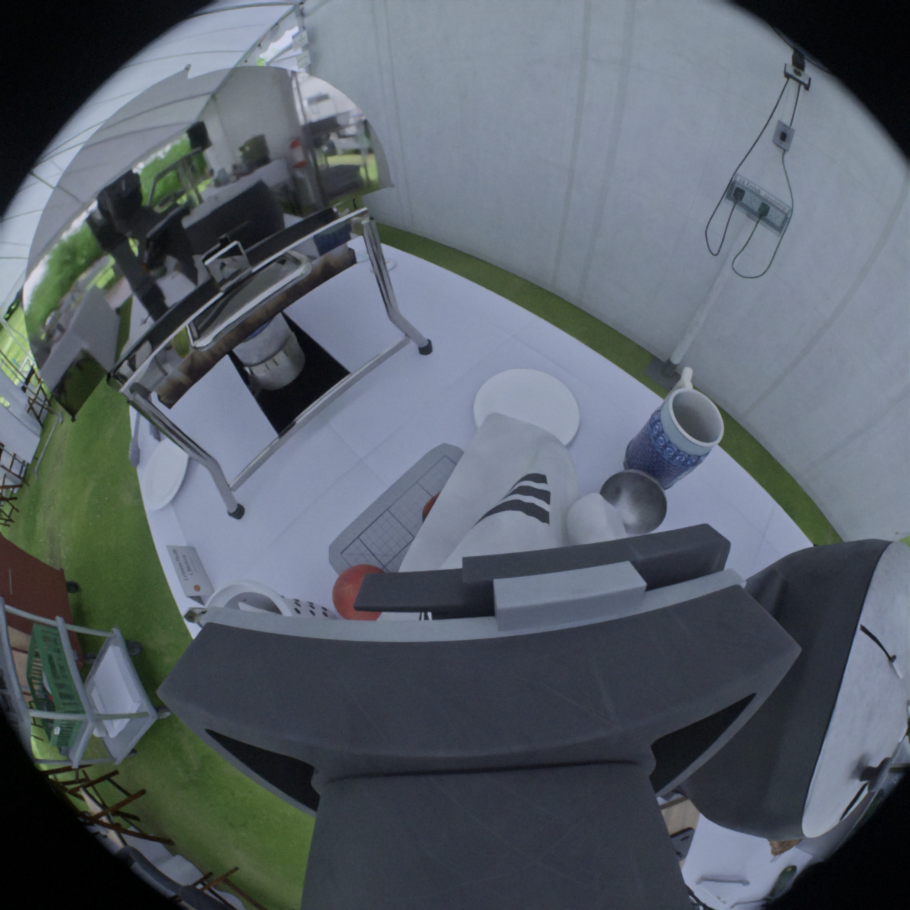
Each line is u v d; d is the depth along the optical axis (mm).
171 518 385
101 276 103
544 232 1382
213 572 353
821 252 482
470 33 511
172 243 145
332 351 512
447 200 1594
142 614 934
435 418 446
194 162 106
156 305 168
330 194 234
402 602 50
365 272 618
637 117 607
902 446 490
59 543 1019
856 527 868
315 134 169
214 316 214
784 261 639
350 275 617
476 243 1753
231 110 93
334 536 378
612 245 1183
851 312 507
